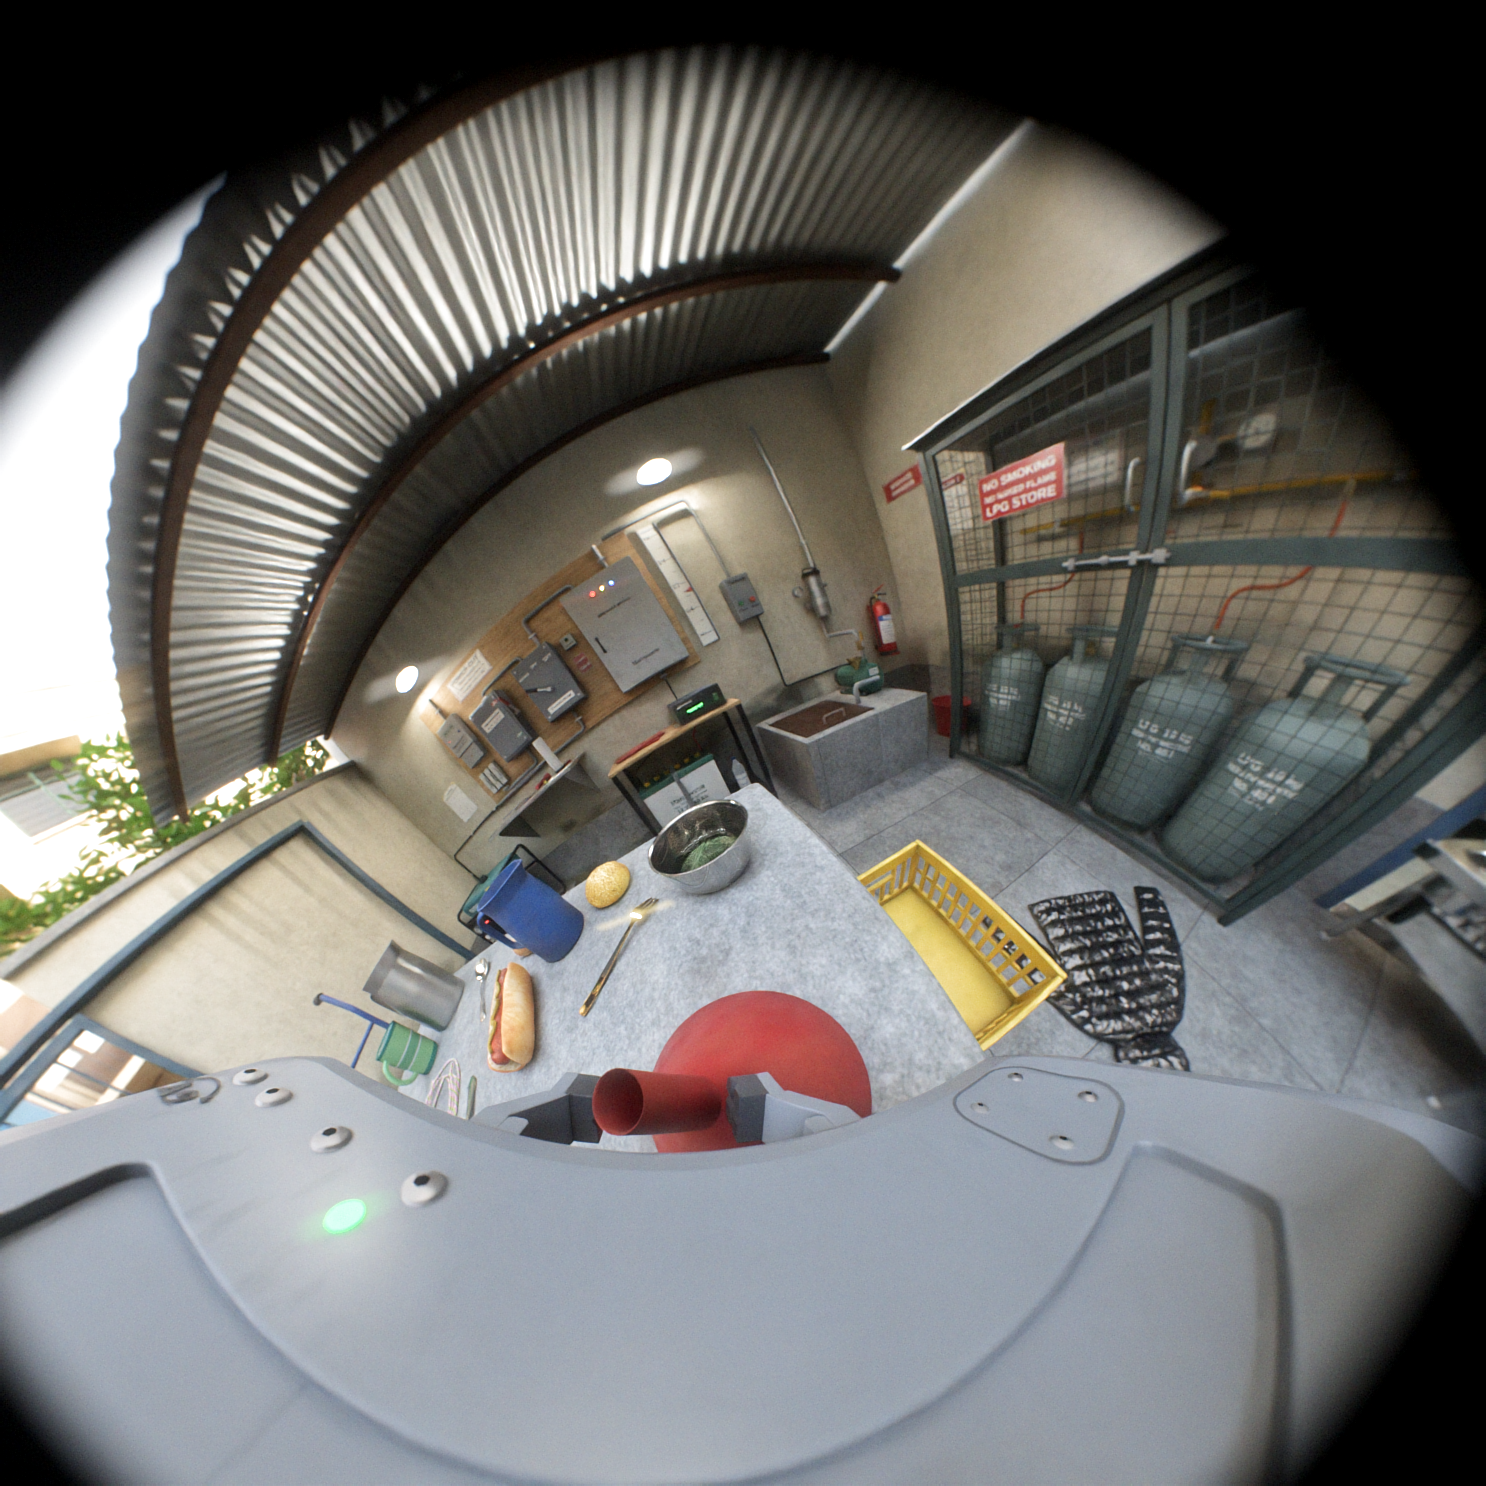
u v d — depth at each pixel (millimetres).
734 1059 97
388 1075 243
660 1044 181
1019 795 708
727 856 218
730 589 942
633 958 256
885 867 479
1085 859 400
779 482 479
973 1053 78
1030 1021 362
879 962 141
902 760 1190
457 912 1759
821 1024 123
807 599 1030
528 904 274
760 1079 72
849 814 1276
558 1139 50
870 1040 116
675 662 1207
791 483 489
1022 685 497
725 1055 100
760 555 840
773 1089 64
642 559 824
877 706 1037
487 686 1099
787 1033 115
